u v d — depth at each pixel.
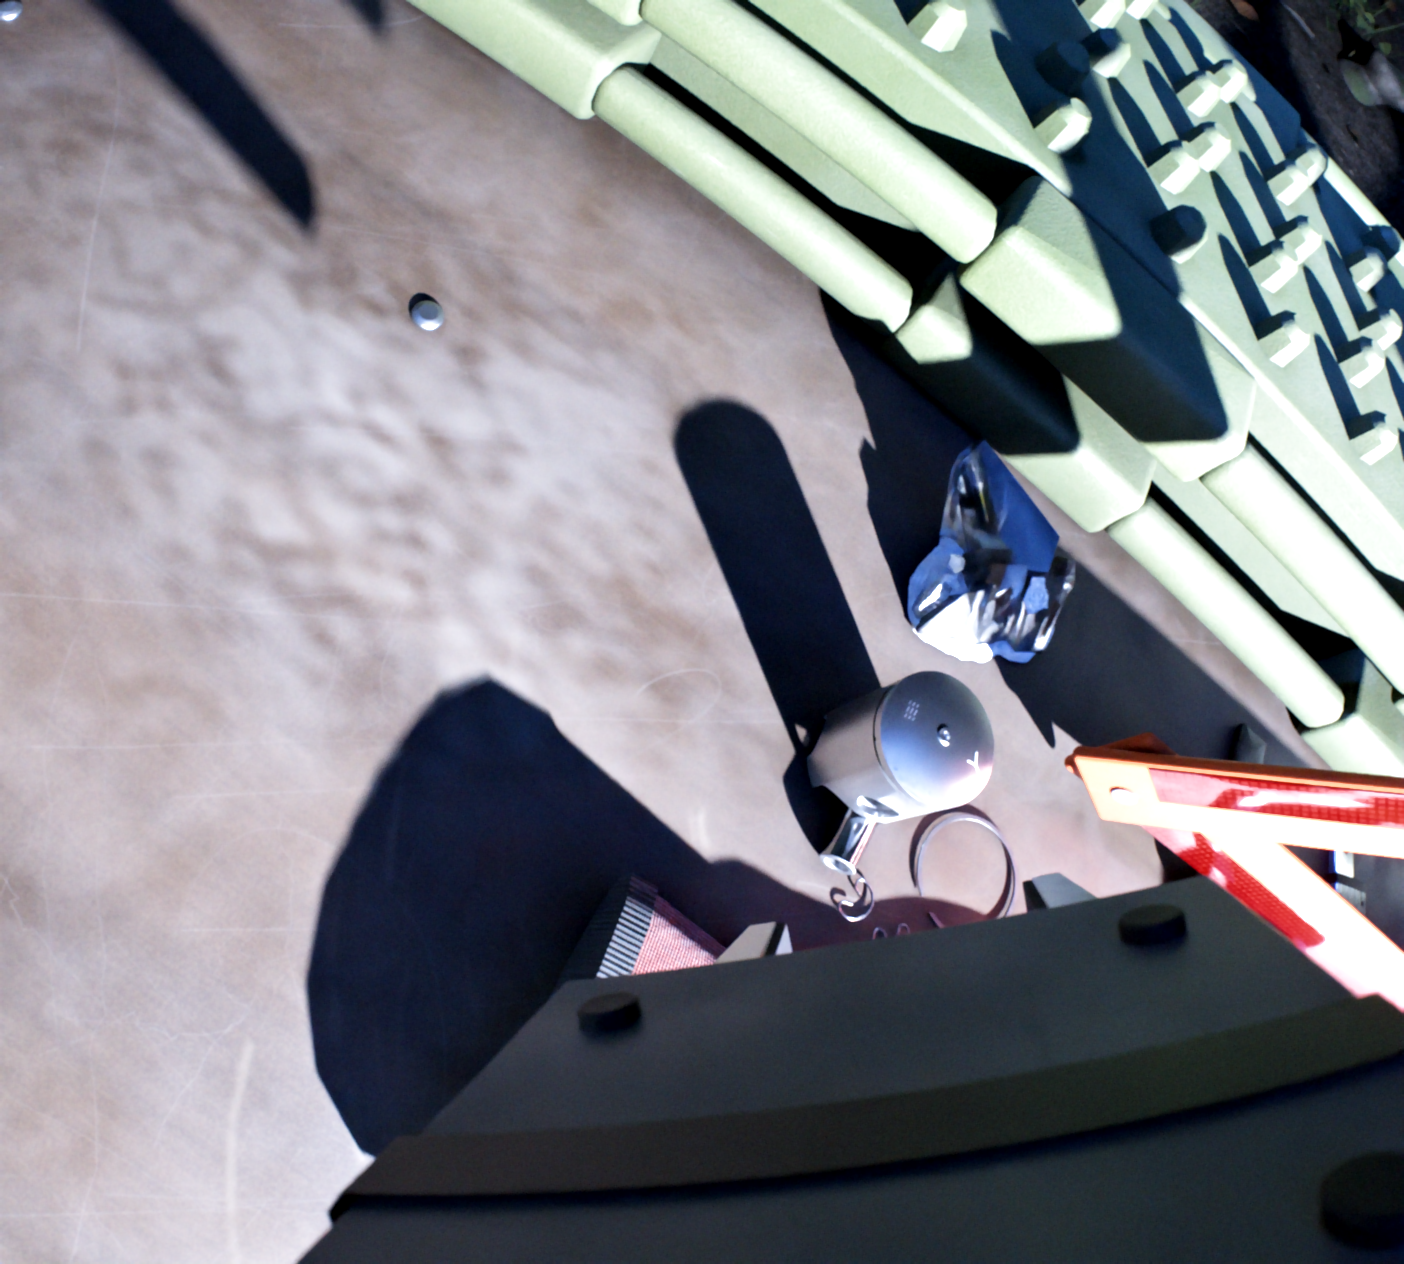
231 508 0.265
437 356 0.304
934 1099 0.060
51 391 0.252
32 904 0.215
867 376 0.372
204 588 0.256
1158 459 0.346
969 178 0.343
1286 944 0.070
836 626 0.332
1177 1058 0.056
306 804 0.251
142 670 0.243
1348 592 0.342
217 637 0.253
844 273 0.352
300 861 0.246
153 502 0.256
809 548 0.337
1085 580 0.386
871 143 0.304
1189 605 0.390
